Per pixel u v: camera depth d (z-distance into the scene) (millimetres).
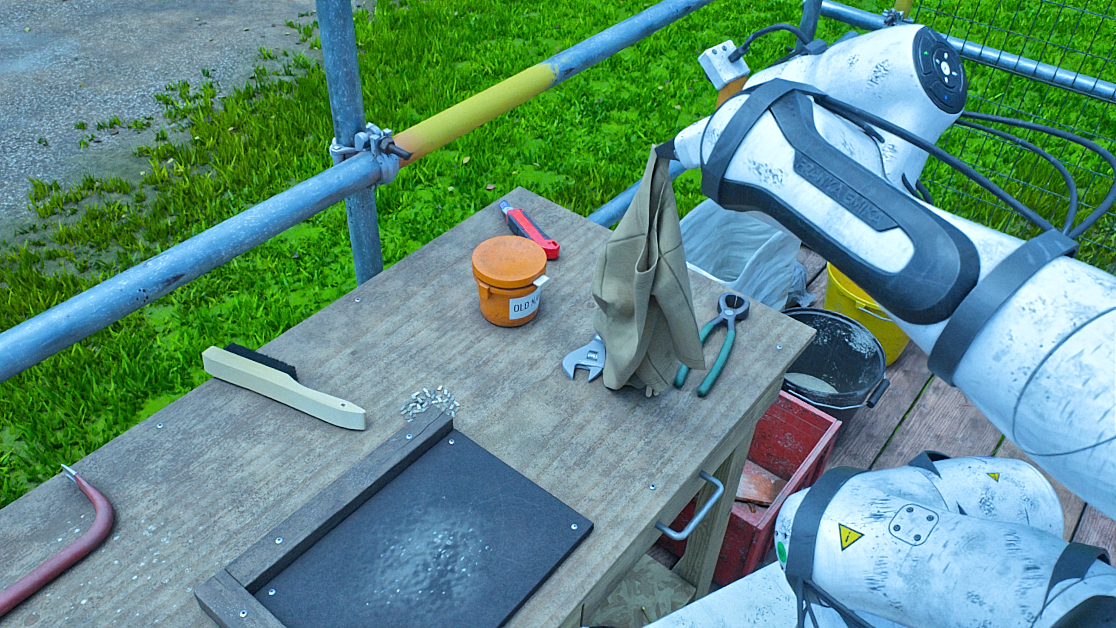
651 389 1183
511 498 1040
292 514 988
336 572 956
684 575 1689
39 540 987
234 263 6676
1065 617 440
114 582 951
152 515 1018
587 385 1205
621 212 1970
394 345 1251
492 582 954
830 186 554
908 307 503
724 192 631
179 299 6355
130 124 8175
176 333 6065
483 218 1500
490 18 10358
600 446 1123
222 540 996
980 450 2262
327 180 1220
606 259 1003
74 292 6381
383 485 1048
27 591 924
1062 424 446
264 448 1100
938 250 493
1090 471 437
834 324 2262
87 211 7054
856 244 534
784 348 1278
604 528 1028
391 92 8766
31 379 5705
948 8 11165
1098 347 441
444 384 1196
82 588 944
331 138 8116
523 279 1218
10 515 1010
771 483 2107
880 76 641
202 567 969
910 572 657
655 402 1186
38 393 5611
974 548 628
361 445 1109
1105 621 417
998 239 497
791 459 2086
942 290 489
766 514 1747
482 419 1150
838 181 551
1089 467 437
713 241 2471
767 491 2087
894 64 633
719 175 626
